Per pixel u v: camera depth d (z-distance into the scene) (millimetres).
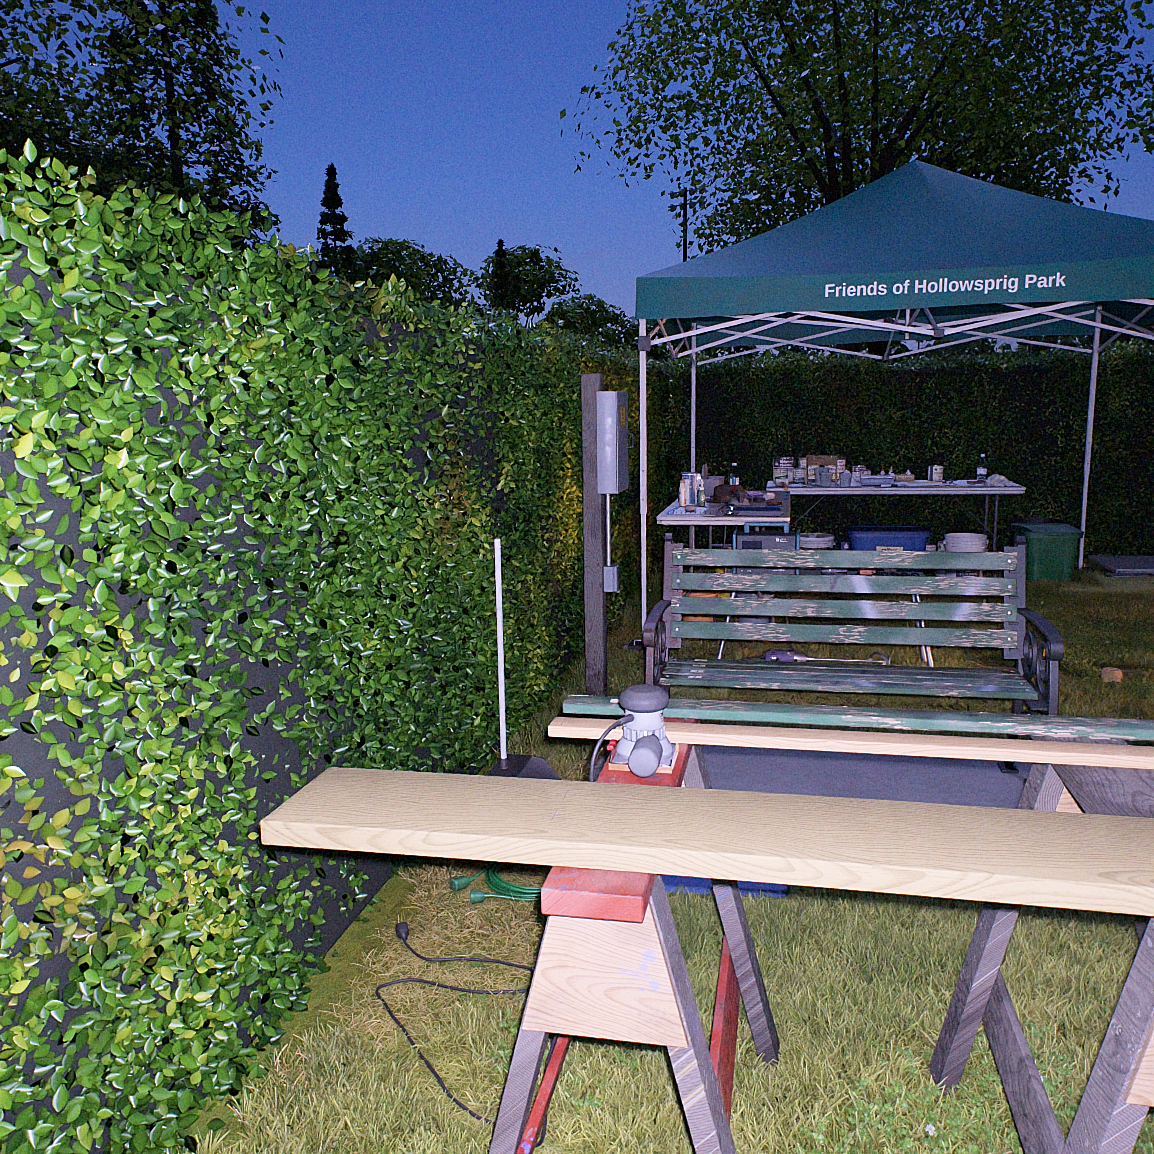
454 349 3506
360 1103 2013
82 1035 1656
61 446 1632
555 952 1470
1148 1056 1322
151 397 1757
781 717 2067
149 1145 1832
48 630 1610
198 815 1961
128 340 1790
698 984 2421
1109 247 5204
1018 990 2367
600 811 1537
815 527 9201
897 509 9002
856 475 8205
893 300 5258
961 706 4655
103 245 1699
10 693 1507
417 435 3171
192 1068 1888
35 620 1555
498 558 3513
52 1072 1647
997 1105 2051
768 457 9200
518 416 4166
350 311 2709
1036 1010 2277
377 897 2908
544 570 4861
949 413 8800
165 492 1873
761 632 3808
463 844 1466
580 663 5222
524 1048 1521
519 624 4248
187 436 1966
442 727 3291
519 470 4243
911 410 8888
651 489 8374
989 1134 1932
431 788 1643
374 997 2446
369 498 2629
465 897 2888
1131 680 4919
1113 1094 1366
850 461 9051
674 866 1406
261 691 2181
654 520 8486
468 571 3463
